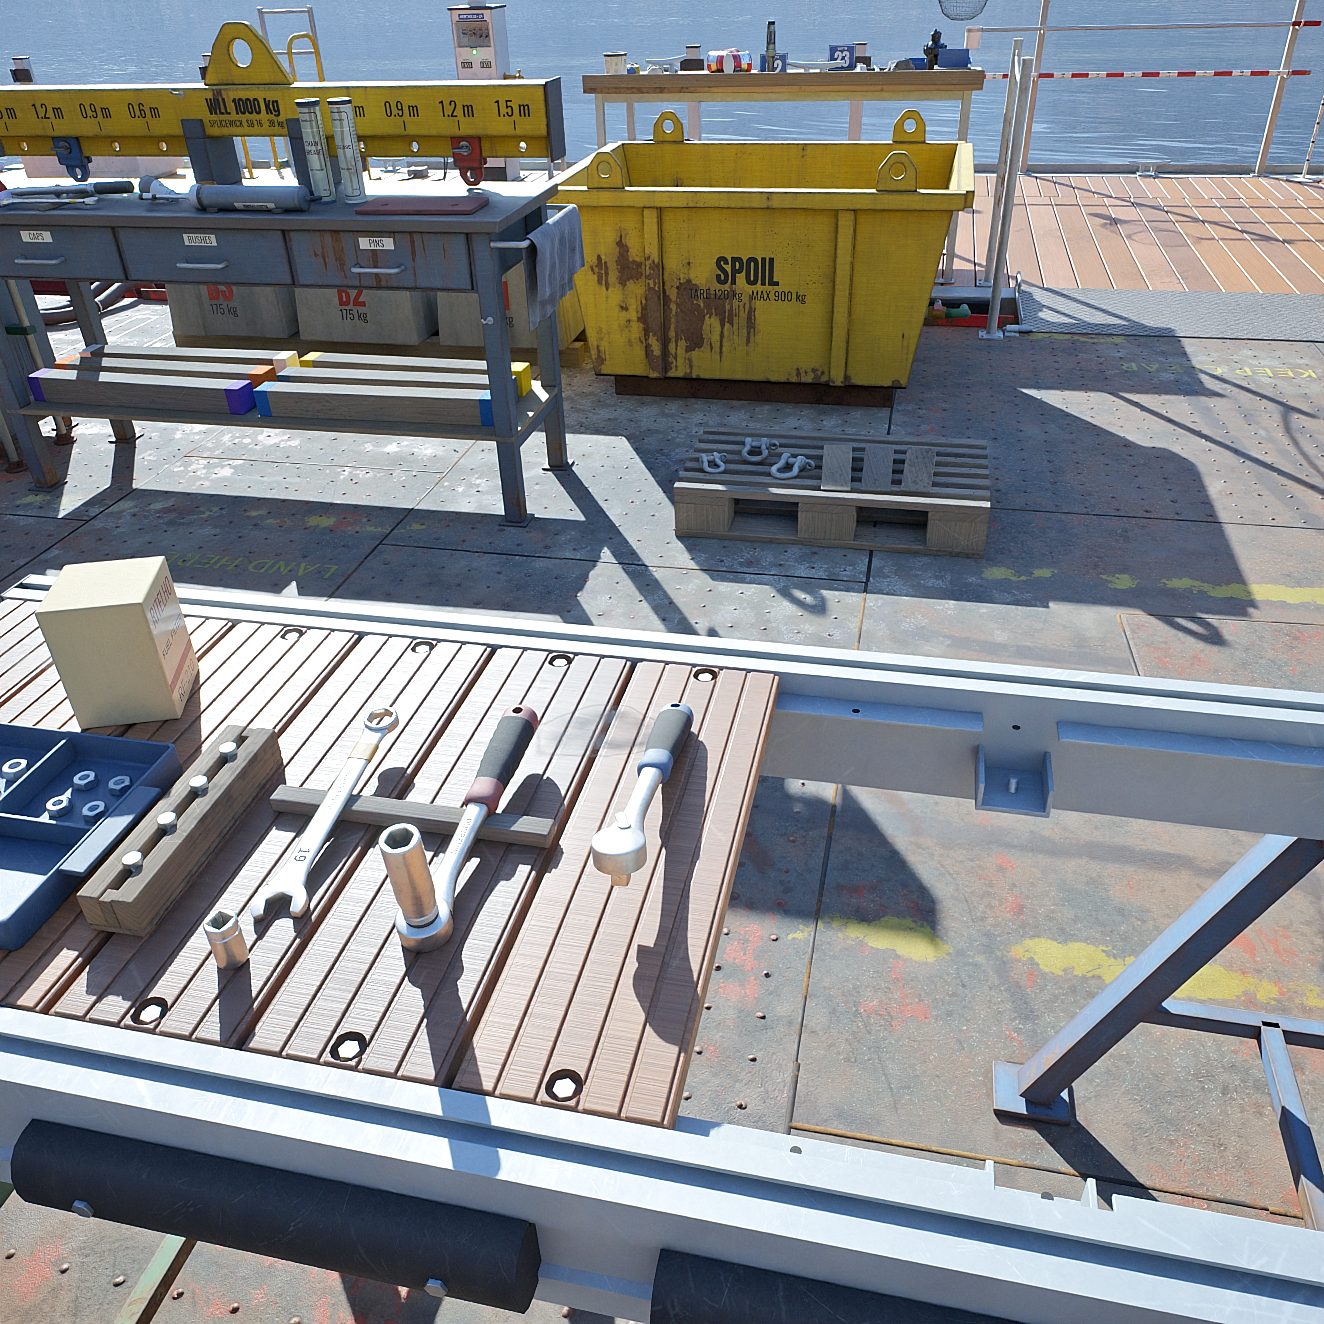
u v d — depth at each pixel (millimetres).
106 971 777
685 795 916
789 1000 1669
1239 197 6307
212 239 2799
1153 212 6060
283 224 2714
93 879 804
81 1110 703
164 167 7948
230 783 893
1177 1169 1424
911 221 3294
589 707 1025
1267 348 4100
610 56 4829
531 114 2774
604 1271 681
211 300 4315
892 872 1888
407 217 2654
